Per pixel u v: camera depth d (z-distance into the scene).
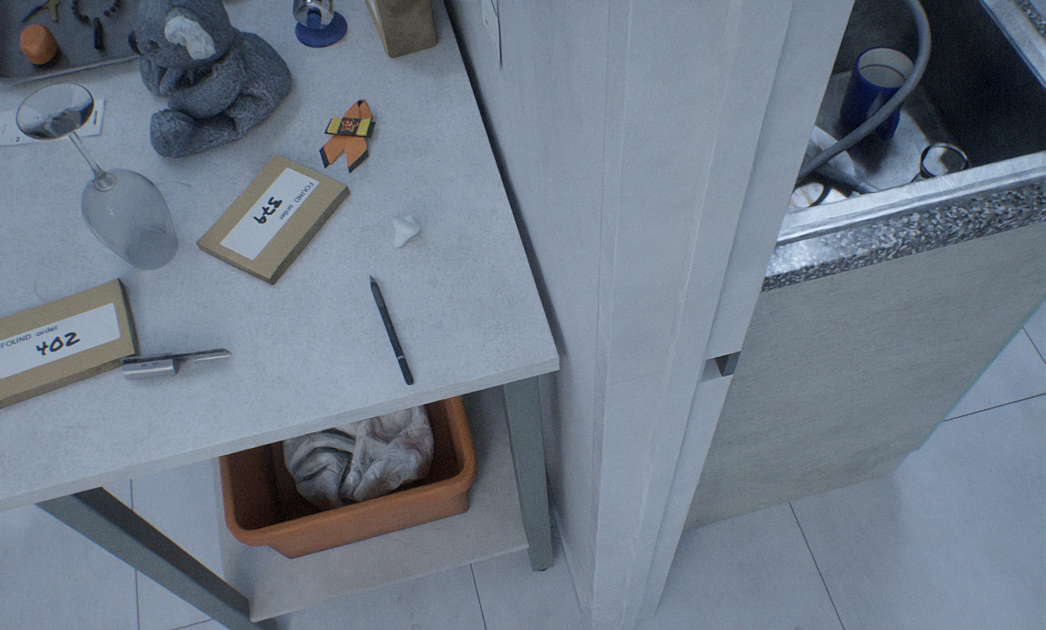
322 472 1.538
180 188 1.091
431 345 0.972
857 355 1.235
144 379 0.965
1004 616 1.658
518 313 0.987
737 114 0.501
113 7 1.236
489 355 0.963
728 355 0.796
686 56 0.470
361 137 1.110
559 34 0.607
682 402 0.826
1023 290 1.194
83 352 0.967
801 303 1.057
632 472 0.987
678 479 1.048
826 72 0.509
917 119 1.295
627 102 0.488
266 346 0.979
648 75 0.474
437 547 1.567
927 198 1.013
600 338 0.752
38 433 0.939
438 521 1.590
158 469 0.939
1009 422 1.843
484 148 1.104
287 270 1.027
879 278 1.055
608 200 0.588
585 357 0.863
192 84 1.111
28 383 0.951
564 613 1.690
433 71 1.170
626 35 0.451
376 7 1.115
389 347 0.973
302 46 1.202
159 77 1.135
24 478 0.915
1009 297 1.202
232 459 1.441
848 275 1.028
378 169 1.094
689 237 0.611
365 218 1.059
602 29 0.493
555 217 0.826
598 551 1.216
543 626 1.680
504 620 1.688
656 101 0.493
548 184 0.818
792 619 1.669
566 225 0.777
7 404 0.952
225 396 0.951
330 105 1.148
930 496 1.773
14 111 1.161
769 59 0.470
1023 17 1.144
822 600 1.684
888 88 1.202
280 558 1.568
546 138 0.765
